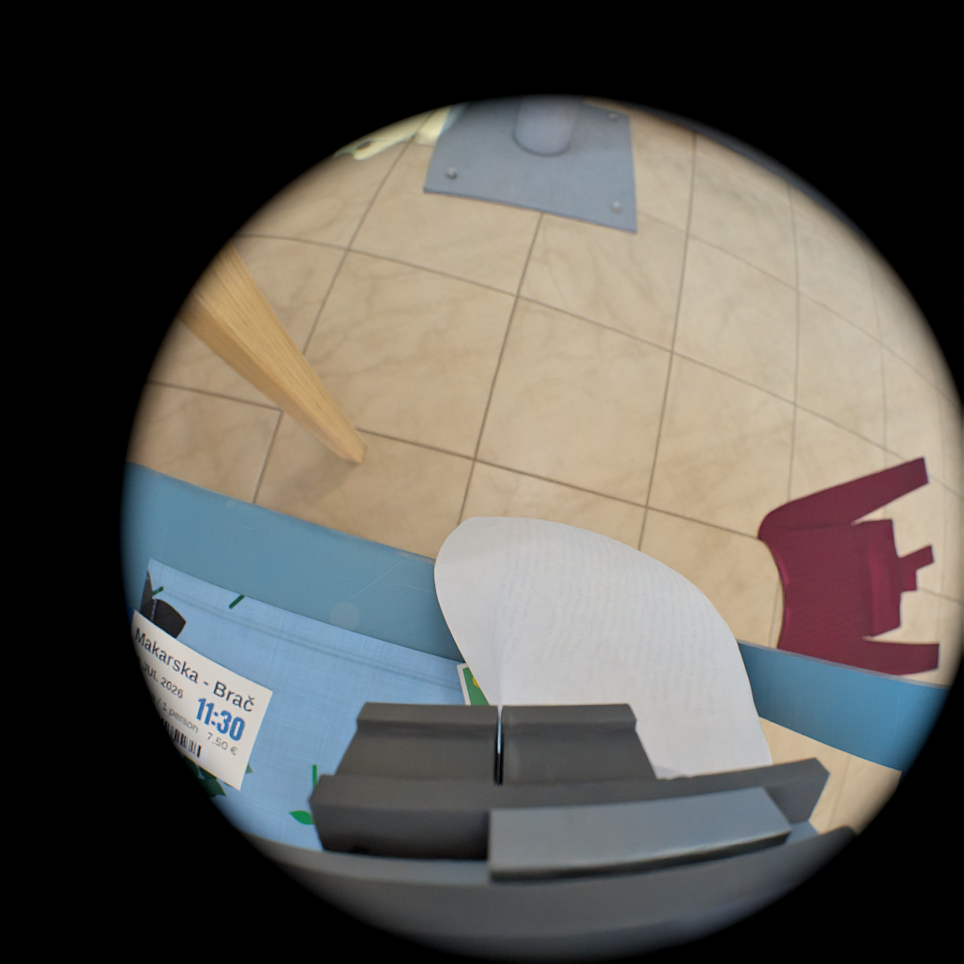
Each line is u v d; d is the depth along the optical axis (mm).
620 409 715
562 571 196
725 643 190
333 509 589
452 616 150
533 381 682
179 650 147
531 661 181
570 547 211
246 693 153
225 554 157
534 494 664
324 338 605
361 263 629
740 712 166
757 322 816
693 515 731
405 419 626
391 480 613
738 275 818
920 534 893
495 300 679
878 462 870
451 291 662
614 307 733
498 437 658
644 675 181
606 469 698
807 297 867
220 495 161
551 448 678
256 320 246
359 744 59
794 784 51
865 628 804
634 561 222
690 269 787
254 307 238
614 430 709
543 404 682
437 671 174
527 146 703
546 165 719
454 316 659
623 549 232
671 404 742
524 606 183
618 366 723
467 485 642
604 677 183
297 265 602
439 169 665
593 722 67
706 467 747
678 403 745
